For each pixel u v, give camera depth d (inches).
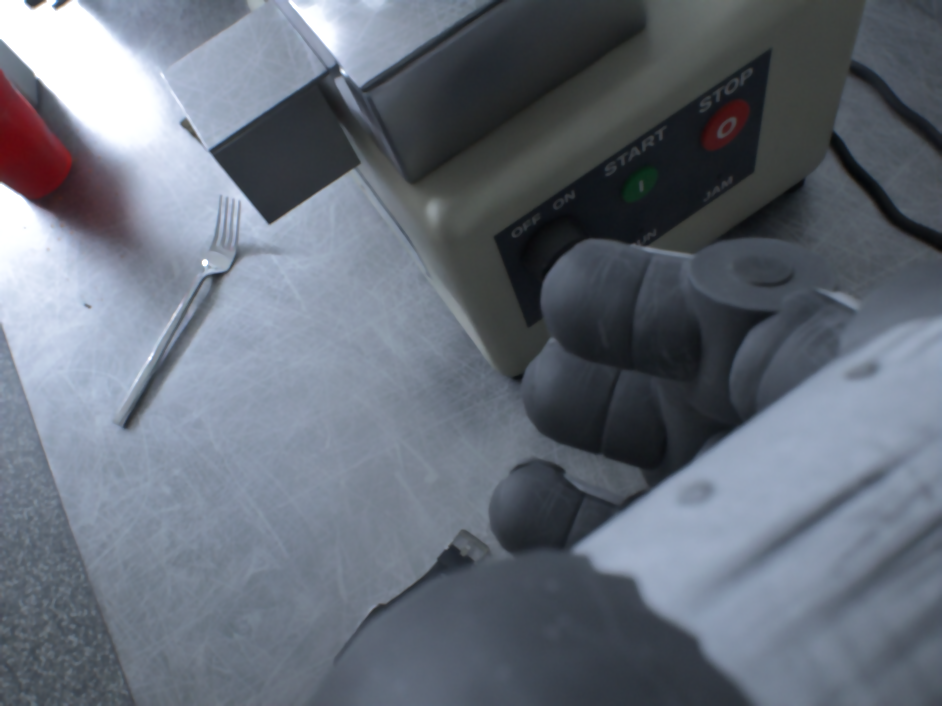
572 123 14.00
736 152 17.16
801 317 3.93
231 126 14.10
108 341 24.72
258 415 22.33
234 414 22.53
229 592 20.42
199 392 23.12
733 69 14.72
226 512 21.35
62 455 23.41
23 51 31.96
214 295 24.42
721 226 19.62
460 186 13.97
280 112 14.22
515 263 15.72
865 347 2.14
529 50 13.21
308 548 20.38
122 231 26.47
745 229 21.02
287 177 15.47
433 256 15.19
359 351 22.37
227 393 22.87
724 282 4.25
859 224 20.31
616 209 16.25
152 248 25.83
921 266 2.55
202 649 19.97
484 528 19.50
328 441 21.47
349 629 19.29
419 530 19.87
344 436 21.42
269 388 22.60
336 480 20.96
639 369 4.70
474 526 19.58
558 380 5.47
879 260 19.80
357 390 21.89
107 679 57.54
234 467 21.85
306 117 14.62
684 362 4.45
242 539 20.93
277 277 24.11
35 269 26.76
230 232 24.75
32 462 66.95
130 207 26.83
